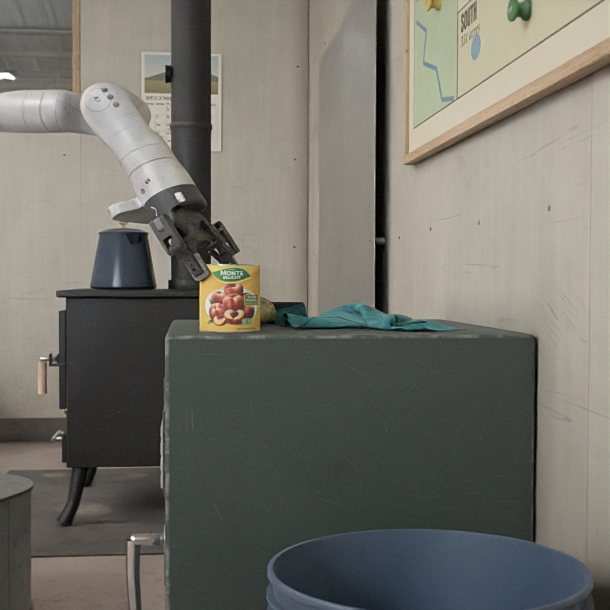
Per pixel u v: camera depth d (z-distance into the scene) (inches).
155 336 96.76
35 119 55.49
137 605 52.32
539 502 50.03
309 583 43.18
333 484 49.13
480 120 56.96
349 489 49.22
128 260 103.25
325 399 48.96
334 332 51.29
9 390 146.24
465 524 49.91
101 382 96.34
